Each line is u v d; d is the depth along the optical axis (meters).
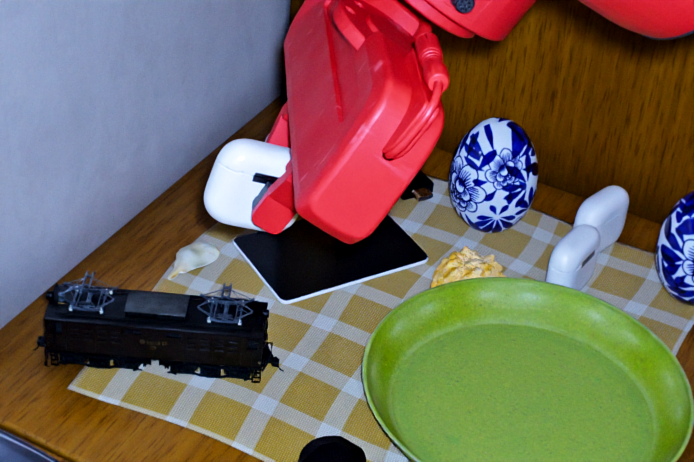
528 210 1.037
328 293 0.936
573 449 0.819
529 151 0.965
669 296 0.961
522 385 0.864
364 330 0.906
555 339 0.903
